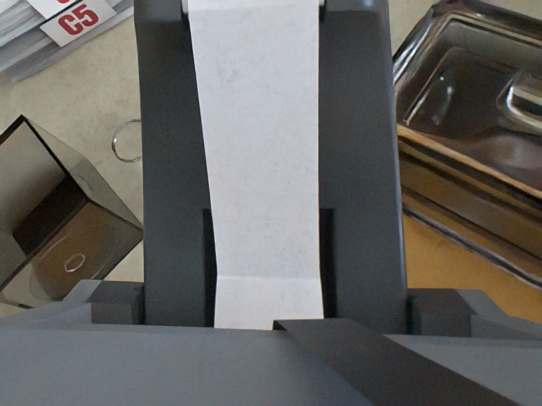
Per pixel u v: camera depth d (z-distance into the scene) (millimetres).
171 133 129
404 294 125
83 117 469
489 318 112
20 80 513
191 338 85
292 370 75
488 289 313
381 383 53
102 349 83
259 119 106
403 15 394
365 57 109
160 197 135
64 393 72
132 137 442
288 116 105
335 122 121
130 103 455
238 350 81
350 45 106
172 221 135
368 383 54
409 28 388
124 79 467
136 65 468
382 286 126
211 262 146
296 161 109
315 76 100
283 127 106
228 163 112
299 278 120
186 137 129
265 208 115
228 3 96
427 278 326
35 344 85
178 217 135
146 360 79
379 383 53
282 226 116
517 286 308
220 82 103
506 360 76
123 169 434
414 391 51
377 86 115
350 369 59
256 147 109
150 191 135
